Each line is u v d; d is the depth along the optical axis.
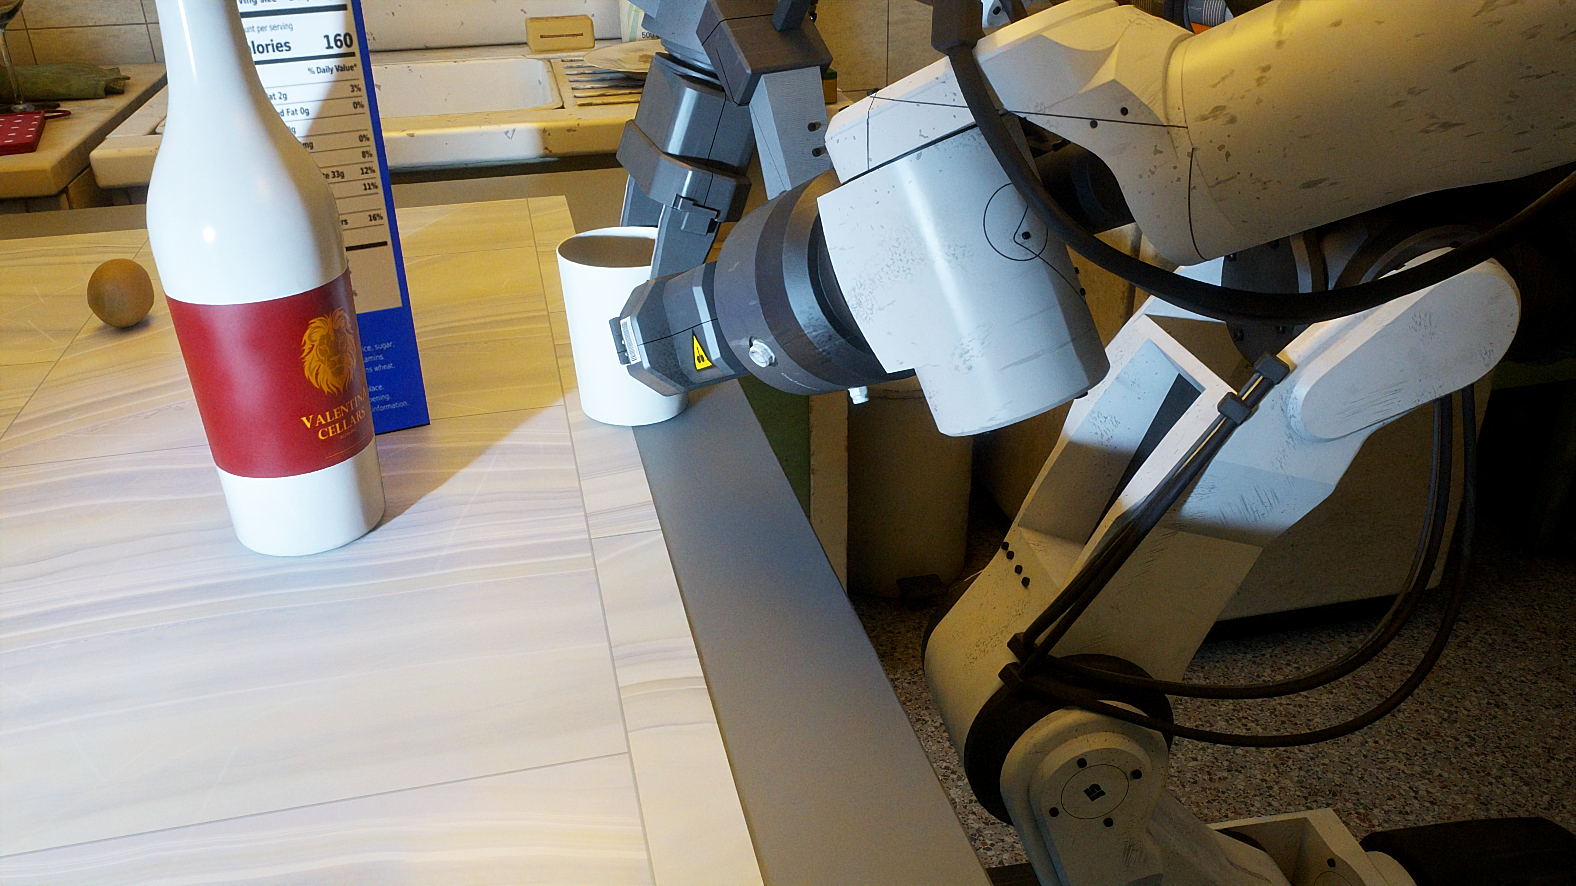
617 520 0.642
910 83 0.398
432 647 0.547
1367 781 1.624
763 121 0.516
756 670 0.528
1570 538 2.085
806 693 0.514
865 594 2.030
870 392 1.855
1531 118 0.298
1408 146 0.318
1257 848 1.069
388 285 0.703
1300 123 0.329
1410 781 1.622
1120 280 1.599
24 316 0.929
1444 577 2.046
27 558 0.620
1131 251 1.570
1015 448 2.027
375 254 0.693
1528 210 0.359
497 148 1.328
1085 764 0.782
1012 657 0.814
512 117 1.350
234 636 0.557
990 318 0.414
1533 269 0.728
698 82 0.665
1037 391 0.418
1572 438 2.003
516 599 0.579
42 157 1.228
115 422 0.760
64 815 0.458
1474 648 1.873
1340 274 0.720
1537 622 1.929
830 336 0.474
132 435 0.743
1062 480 0.858
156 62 1.710
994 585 0.870
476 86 1.690
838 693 0.513
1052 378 0.418
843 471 1.621
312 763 0.481
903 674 1.844
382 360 0.719
